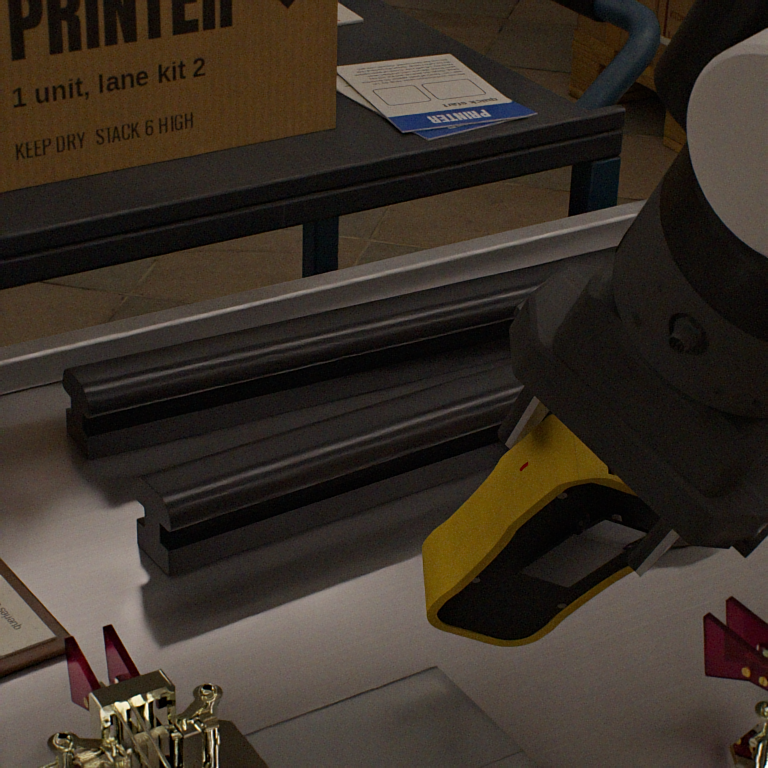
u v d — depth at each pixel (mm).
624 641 919
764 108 520
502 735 852
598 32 3954
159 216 1247
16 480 1031
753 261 578
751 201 539
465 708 868
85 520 998
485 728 856
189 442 1072
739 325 596
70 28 1268
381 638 915
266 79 1365
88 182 1313
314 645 908
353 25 1629
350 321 1113
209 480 954
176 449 1064
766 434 652
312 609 934
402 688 880
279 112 1383
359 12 1661
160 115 1332
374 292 1226
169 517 937
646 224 624
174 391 1056
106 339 1134
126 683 795
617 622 932
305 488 996
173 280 3239
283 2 1346
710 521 682
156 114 1330
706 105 536
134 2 1285
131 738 772
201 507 946
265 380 1099
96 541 981
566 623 930
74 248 1224
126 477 1037
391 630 920
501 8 4615
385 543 987
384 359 1134
